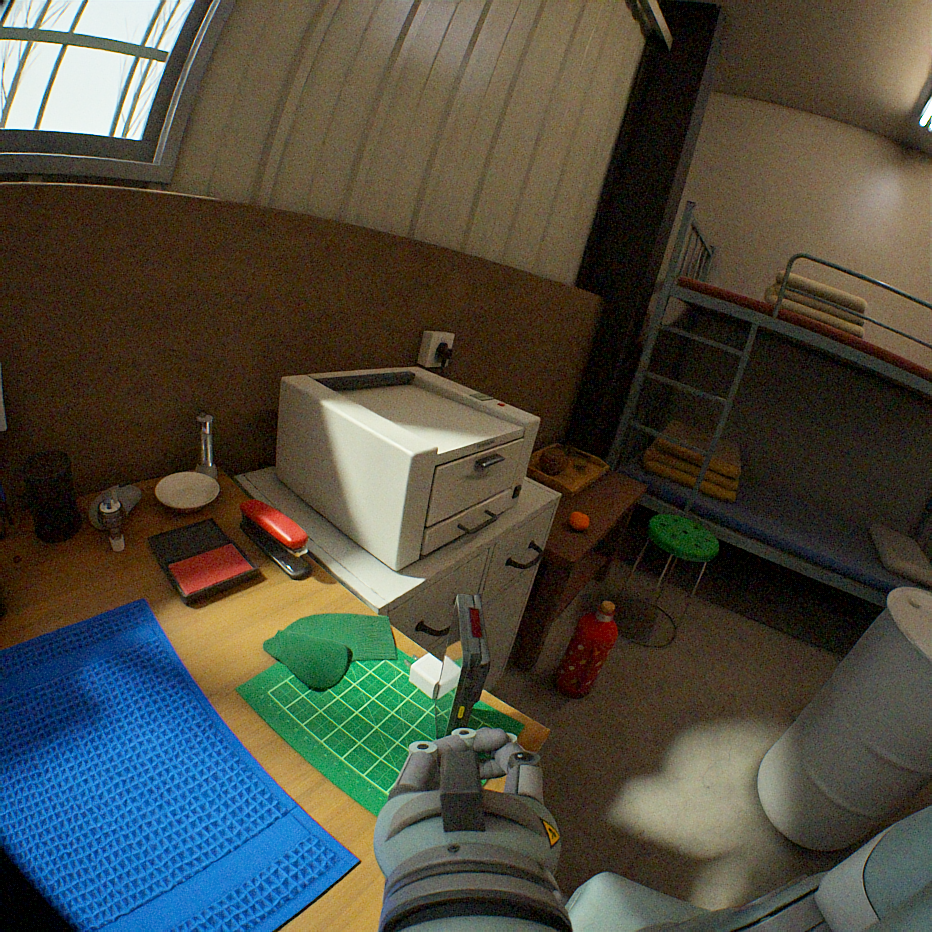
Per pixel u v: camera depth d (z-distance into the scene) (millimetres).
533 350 1595
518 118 1197
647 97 1769
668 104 1735
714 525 1915
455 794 112
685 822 880
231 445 682
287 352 733
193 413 592
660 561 2292
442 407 834
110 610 303
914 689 667
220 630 370
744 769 1079
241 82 505
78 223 314
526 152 1309
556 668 1402
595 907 227
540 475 1662
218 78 465
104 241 361
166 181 474
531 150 1326
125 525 426
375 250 824
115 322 420
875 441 2271
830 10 1120
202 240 502
